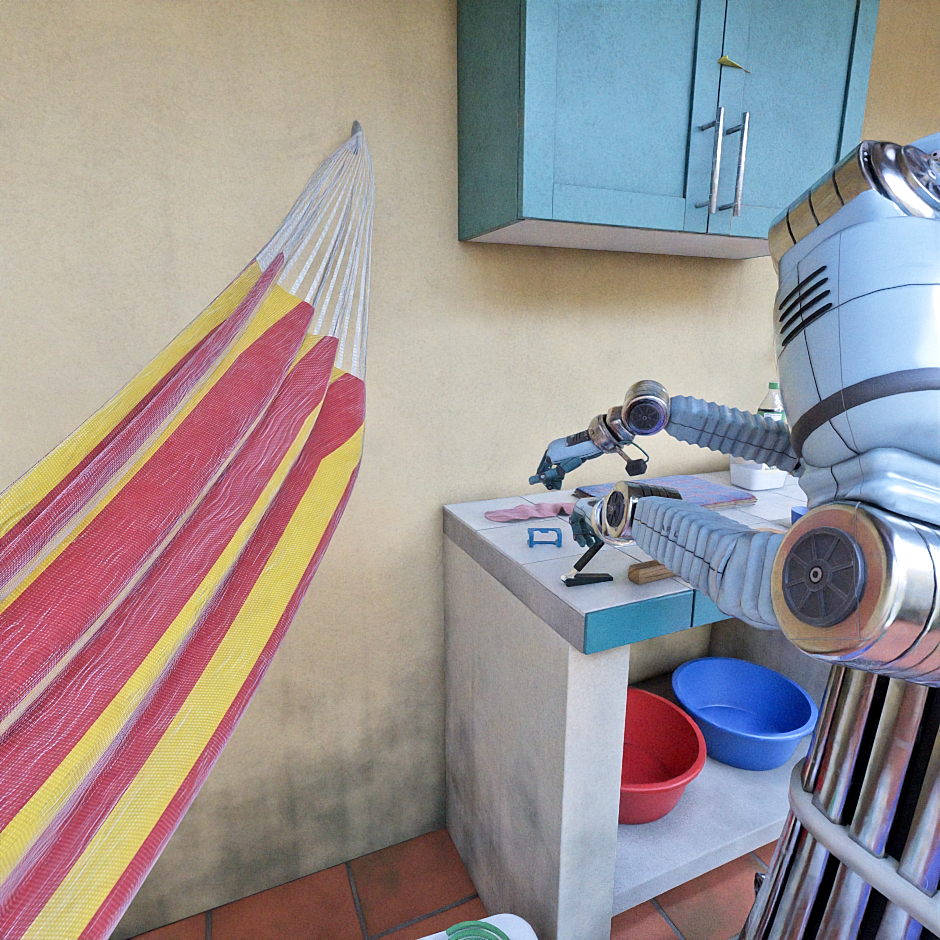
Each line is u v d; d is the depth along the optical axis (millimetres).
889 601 290
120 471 521
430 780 1429
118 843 402
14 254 902
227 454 619
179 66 936
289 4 978
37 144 886
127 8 895
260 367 693
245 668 516
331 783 1321
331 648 1252
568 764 884
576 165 961
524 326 1275
